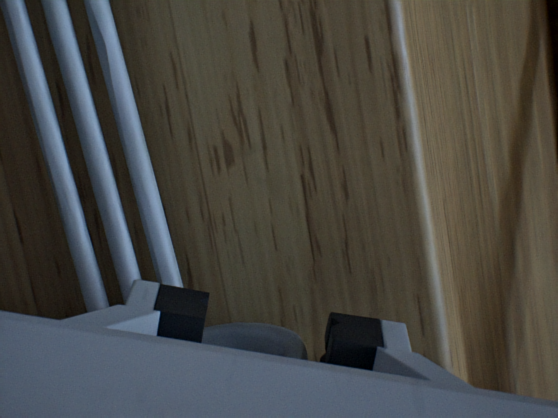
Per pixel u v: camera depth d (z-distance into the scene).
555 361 0.730
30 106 0.273
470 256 0.389
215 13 0.272
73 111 0.273
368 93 0.271
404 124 0.271
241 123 0.278
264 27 0.271
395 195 0.277
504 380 0.452
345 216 0.280
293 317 0.290
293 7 0.268
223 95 0.277
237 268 0.289
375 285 0.284
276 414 0.190
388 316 0.286
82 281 0.283
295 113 0.275
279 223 0.284
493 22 0.542
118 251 0.281
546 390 0.642
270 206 0.283
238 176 0.282
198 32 0.274
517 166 0.595
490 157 0.477
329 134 0.275
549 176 0.844
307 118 0.275
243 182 0.283
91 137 0.274
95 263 0.283
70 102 0.273
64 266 0.298
